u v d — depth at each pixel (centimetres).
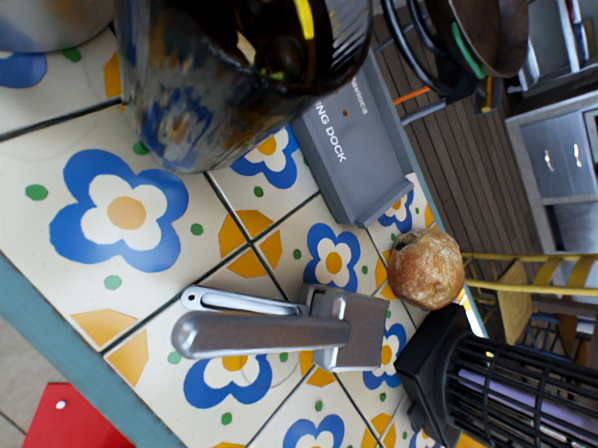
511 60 60.0
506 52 61.8
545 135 240.8
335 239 27.9
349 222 25.9
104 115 17.7
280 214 24.5
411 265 29.1
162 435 18.8
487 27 59.9
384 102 29.9
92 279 16.9
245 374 21.9
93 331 16.7
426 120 184.3
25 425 71.7
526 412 26.8
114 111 18.0
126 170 18.1
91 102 17.3
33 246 15.5
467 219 208.2
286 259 24.6
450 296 29.3
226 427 20.9
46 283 15.7
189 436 19.5
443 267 28.4
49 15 13.9
